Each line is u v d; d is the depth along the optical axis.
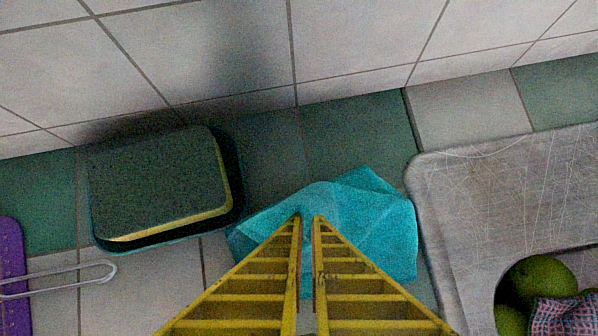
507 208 0.285
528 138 0.299
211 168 0.254
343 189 0.271
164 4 0.179
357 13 0.212
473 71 0.314
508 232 0.280
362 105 0.315
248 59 0.236
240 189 0.282
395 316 0.094
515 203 0.286
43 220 0.294
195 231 0.272
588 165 0.293
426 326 0.082
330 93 0.303
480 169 0.294
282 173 0.300
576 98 0.312
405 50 0.261
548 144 0.298
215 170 0.253
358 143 0.305
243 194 0.274
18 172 0.305
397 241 0.275
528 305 0.383
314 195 0.190
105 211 0.247
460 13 0.231
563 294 0.366
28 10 0.167
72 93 0.236
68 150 0.310
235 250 0.252
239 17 0.197
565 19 0.261
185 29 0.198
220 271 0.280
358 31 0.229
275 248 0.127
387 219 0.277
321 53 0.245
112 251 0.262
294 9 0.199
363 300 0.093
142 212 0.246
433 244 0.277
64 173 0.304
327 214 0.185
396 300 0.093
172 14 0.186
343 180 0.294
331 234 0.138
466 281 0.271
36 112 0.249
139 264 0.282
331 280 0.104
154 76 0.235
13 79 0.212
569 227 0.280
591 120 0.306
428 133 0.306
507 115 0.309
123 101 0.256
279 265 0.116
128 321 0.271
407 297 0.094
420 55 0.271
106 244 0.267
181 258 0.283
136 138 0.311
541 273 0.377
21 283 0.278
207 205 0.247
